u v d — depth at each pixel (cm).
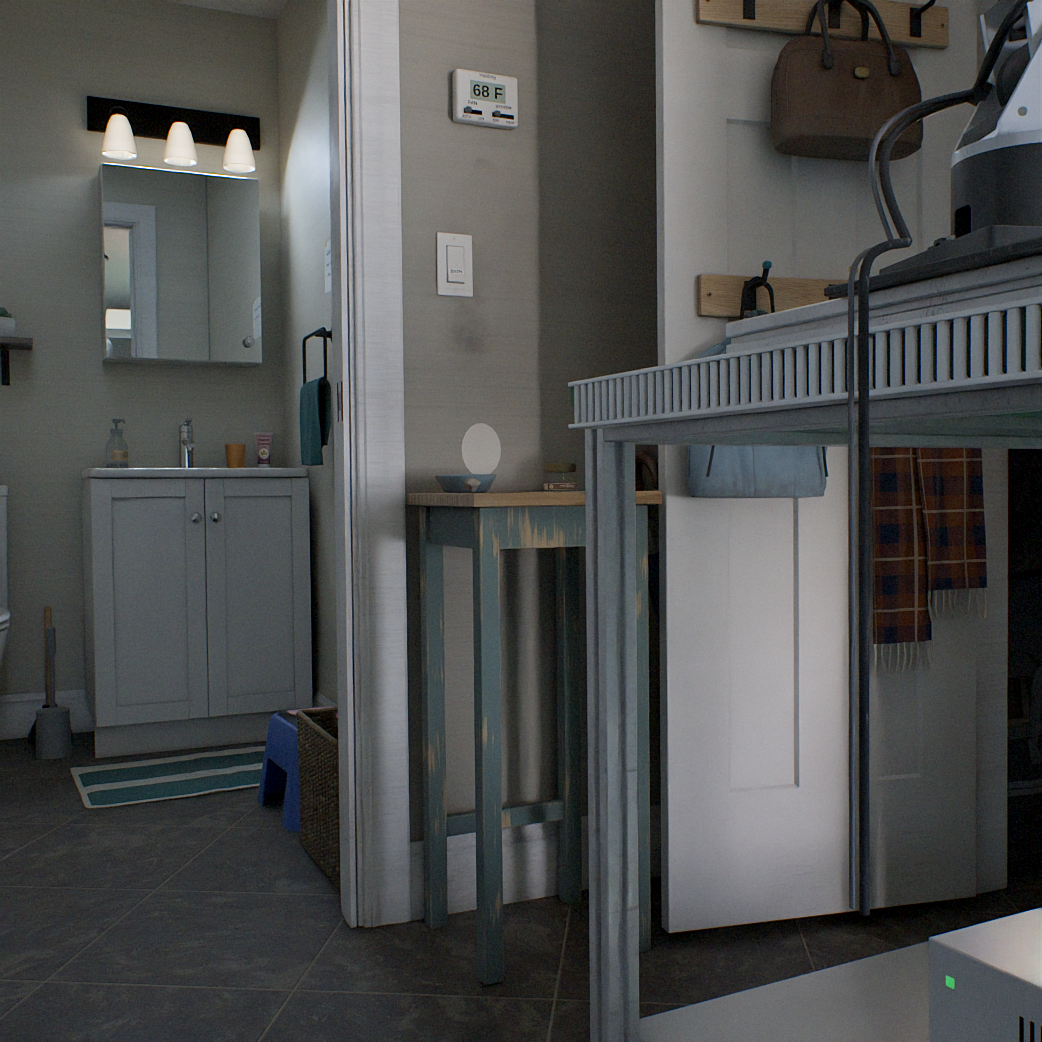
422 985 177.1
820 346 76.3
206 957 188.6
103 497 326.2
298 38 363.9
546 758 216.3
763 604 195.0
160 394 377.7
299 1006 170.3
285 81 381.9
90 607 337.8
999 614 214.7
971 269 69.8
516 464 212.3
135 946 193.5
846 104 184.0
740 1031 113.6
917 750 203.5
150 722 337.9
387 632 200.8
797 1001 120.1
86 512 345.7
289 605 350.6
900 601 196.2
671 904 190.9
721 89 189.5
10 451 358.7
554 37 213.7
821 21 185.3
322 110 338.6
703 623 191.1
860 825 69.4
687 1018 116.6
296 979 179.7
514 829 213.2
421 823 205.8
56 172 362.6
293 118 372.6
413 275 202.9
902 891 202.5
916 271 71.7
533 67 212.0
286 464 393.1
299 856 240.4
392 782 201.6
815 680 196.9
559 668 211.4
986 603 198.8
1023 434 137.6
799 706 196.2
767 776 196.1
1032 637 253.8
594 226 218.2
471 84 203.8
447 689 207.4
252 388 390.5
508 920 203.4
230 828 260.9
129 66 371.3
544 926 200.5
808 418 82.9
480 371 208.8
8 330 347.0
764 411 85.5
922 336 67.9
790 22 190.7
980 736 213.3
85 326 367.3
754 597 194.6
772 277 191.1
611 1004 110.7
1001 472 214.1
